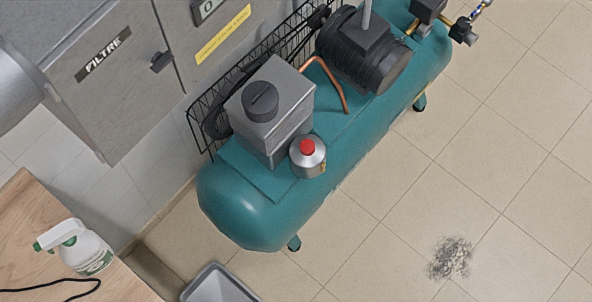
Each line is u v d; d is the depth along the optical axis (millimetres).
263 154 2027
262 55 2030
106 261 1616
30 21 929
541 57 2794
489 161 2652
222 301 2504
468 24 2178
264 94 1829
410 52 2104
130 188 2243
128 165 2126
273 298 2505
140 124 1212
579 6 2868
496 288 2489
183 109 2176
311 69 2232
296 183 2157
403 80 2284
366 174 2651
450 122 2711
